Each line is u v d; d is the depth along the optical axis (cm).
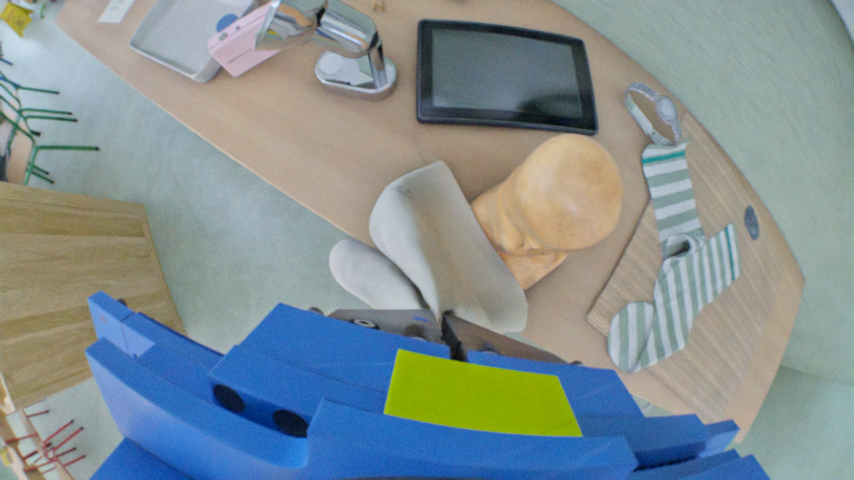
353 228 29.4
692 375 30.3
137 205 99.6
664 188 30.4
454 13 30.5
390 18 30.2
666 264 30.0
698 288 30.3
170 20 28.4
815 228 24.5
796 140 19.7
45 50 98.6
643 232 30.3
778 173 26.0
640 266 30.2
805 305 37.7
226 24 27.7
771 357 32.0
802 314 40.7
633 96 31.3
